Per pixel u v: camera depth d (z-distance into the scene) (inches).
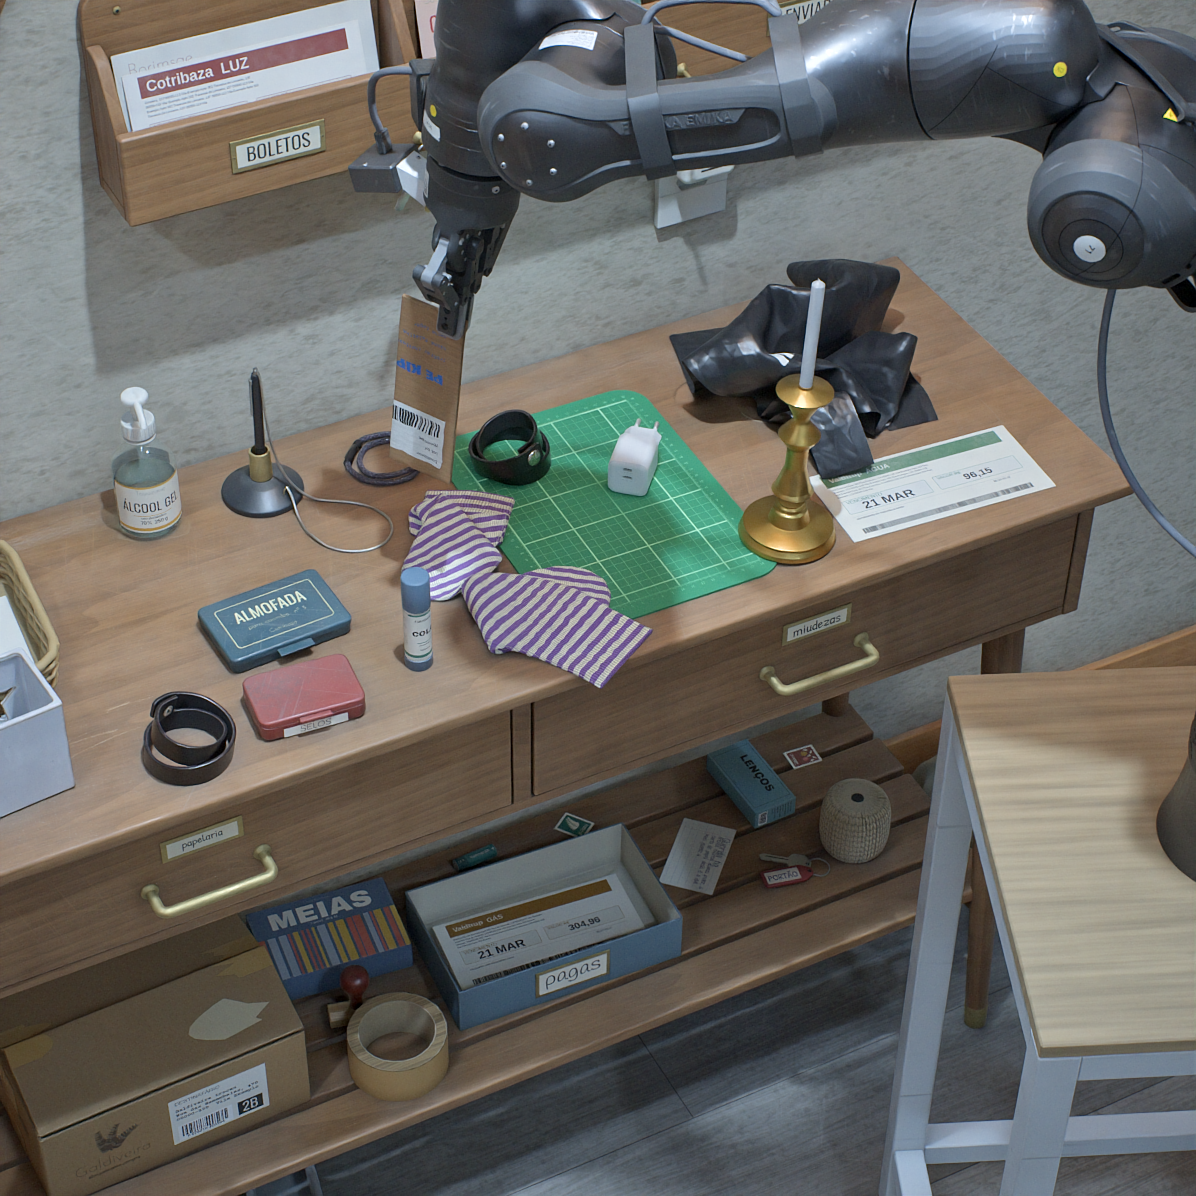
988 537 94.31
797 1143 112.55
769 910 110.82
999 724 88.41
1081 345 116.41
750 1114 113.68
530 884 111.29
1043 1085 79.39
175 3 84.60
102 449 94.63
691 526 94.14
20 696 84.90
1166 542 128.27
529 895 111.23
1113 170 66.90
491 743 89.77
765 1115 113.65
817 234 104.78
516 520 94.31
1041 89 68.28
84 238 88.91
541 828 114.27
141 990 100.59
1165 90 68.76
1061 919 81.90
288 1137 101.85
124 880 85.43
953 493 95.79
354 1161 111.67
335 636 89.61
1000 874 83.30
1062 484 96.28
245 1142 101.66
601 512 94.69
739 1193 110.60
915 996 99.38
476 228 79.59
